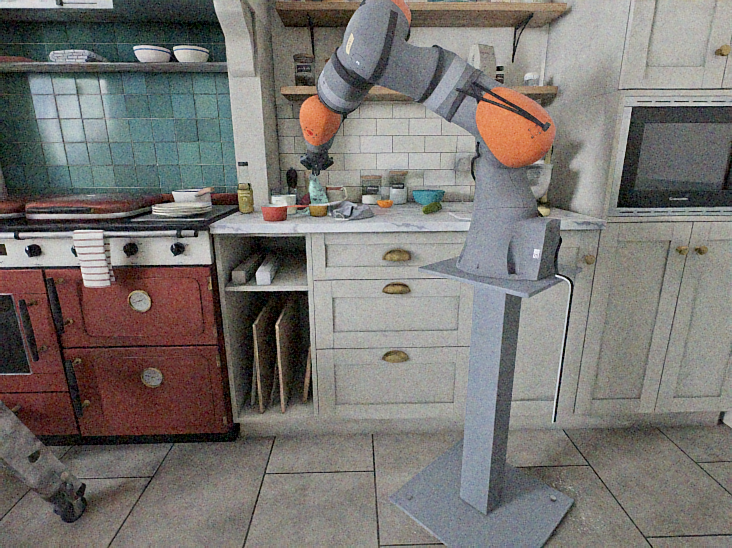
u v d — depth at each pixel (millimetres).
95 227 1336
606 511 1341
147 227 1341
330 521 1311
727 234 1461
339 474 1504
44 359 1463
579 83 1567
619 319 1546
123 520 1319
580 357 1575
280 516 1330
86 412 1525
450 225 1390
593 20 1470
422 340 1536
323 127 1266
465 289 1487
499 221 1051
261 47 1585
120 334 1442
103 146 1879
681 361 1602
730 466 1532
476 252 1091
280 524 1301
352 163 1932
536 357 1578
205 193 1613
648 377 1607
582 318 1532
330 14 1626
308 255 1439
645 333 1565
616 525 1290
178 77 1811
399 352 1541
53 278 1386
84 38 1760
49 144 1870
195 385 1504
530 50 1833
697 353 1594
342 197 1879
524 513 1319
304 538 1253
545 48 1832
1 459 1128
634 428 1748
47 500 1269
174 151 1894
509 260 1062
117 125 1857
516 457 1584
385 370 1574
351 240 1427
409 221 1410
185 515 1336
